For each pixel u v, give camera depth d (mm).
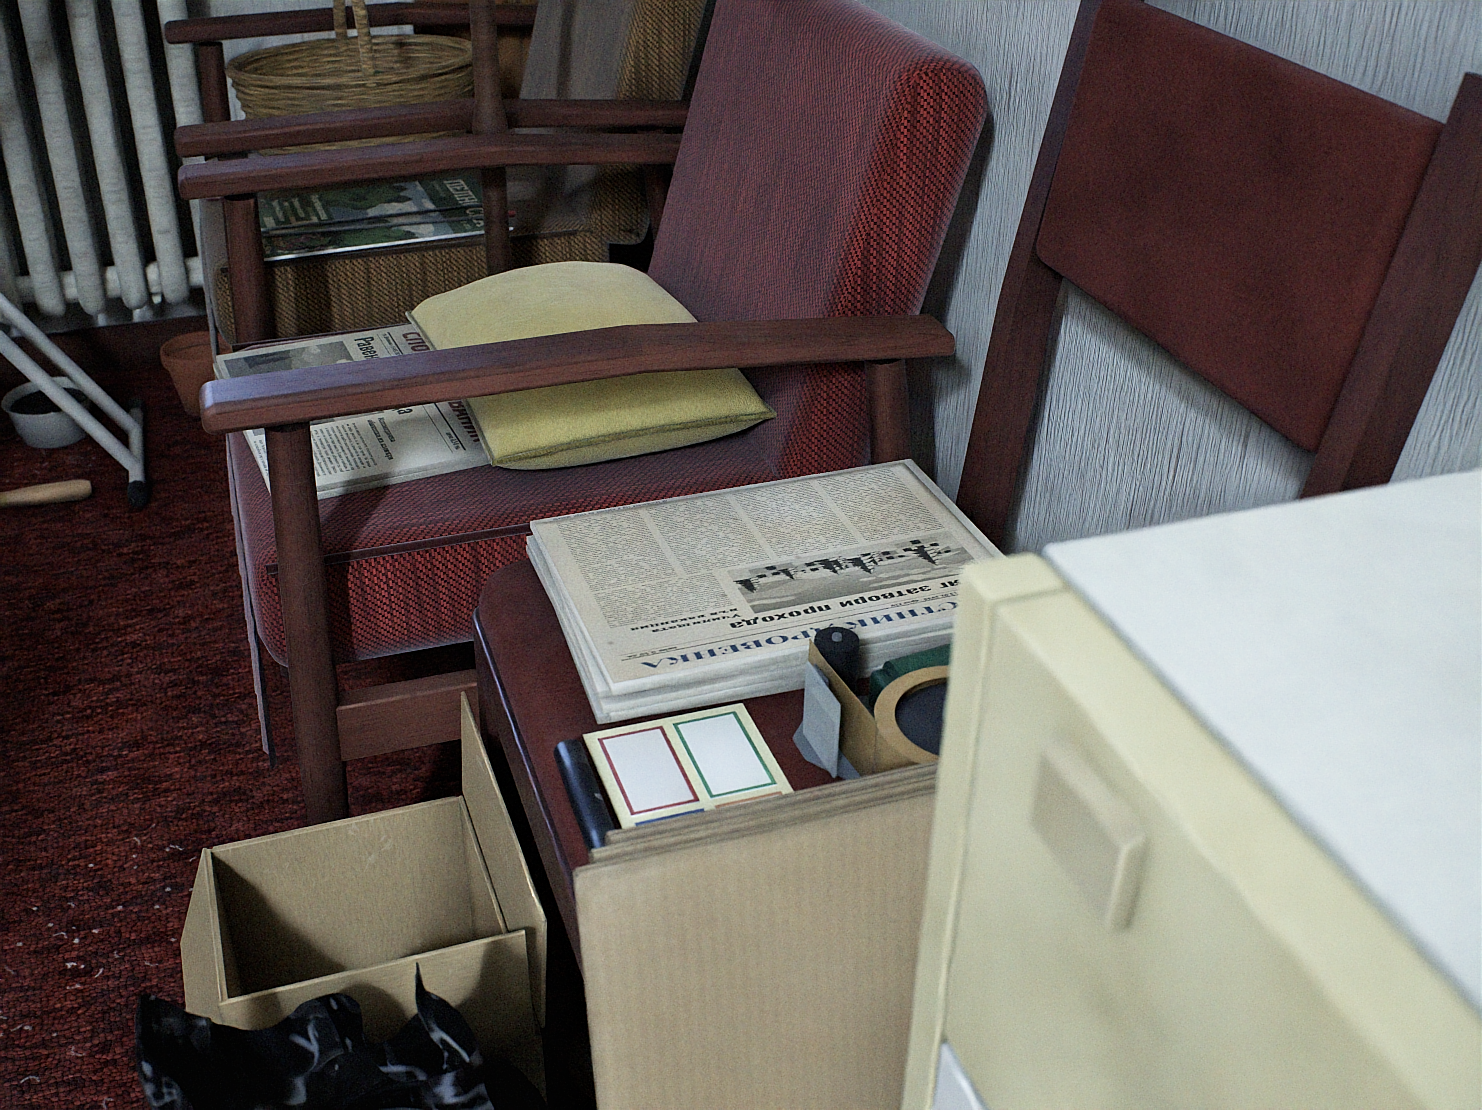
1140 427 1120
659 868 732
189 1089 804
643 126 1686
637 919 738
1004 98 1229
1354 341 782
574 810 842
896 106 1142
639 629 955
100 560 1951
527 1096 885
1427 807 362
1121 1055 406
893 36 1184
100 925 1411
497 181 1602
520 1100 861
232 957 1156
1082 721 398
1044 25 1153
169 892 1450
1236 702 396
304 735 1181
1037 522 1295
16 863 1478
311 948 1224
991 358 1118
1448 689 402
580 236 1790
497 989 963
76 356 2405
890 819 766
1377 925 330
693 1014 769
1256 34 923
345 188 1891
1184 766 376
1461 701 398
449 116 1609
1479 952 322
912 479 1124
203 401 1028
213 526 2026
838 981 792
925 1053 548
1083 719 397
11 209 2276
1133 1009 395
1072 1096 438
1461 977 317
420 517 1212
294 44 1965
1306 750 380
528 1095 887
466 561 1203
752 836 743
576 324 1295
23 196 2148
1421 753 379
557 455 1237
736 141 1401
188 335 2310
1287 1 891
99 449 2206
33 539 1992
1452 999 312
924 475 1130
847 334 1157
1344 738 384
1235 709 394
